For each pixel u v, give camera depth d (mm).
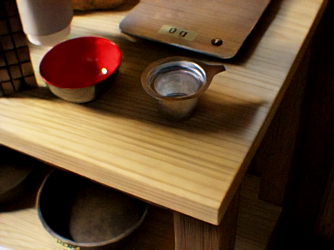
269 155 1225
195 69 698
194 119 705
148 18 838
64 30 763
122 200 1360
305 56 984
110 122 705
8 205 1362
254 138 679
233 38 795
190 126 696
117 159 661
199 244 735
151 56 799
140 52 806
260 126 694
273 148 1202
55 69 740
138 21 833
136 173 645
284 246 1489
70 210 1341
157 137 684
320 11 900
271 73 765
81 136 690
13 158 1467
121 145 677
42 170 1442
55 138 689
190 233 725
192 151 667
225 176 638
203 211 626
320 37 1039
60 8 723
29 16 716
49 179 1317
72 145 679
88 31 851
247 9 850
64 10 732
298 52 801
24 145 708
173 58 703
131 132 692
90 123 705
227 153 663
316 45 1012
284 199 1315
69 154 671
